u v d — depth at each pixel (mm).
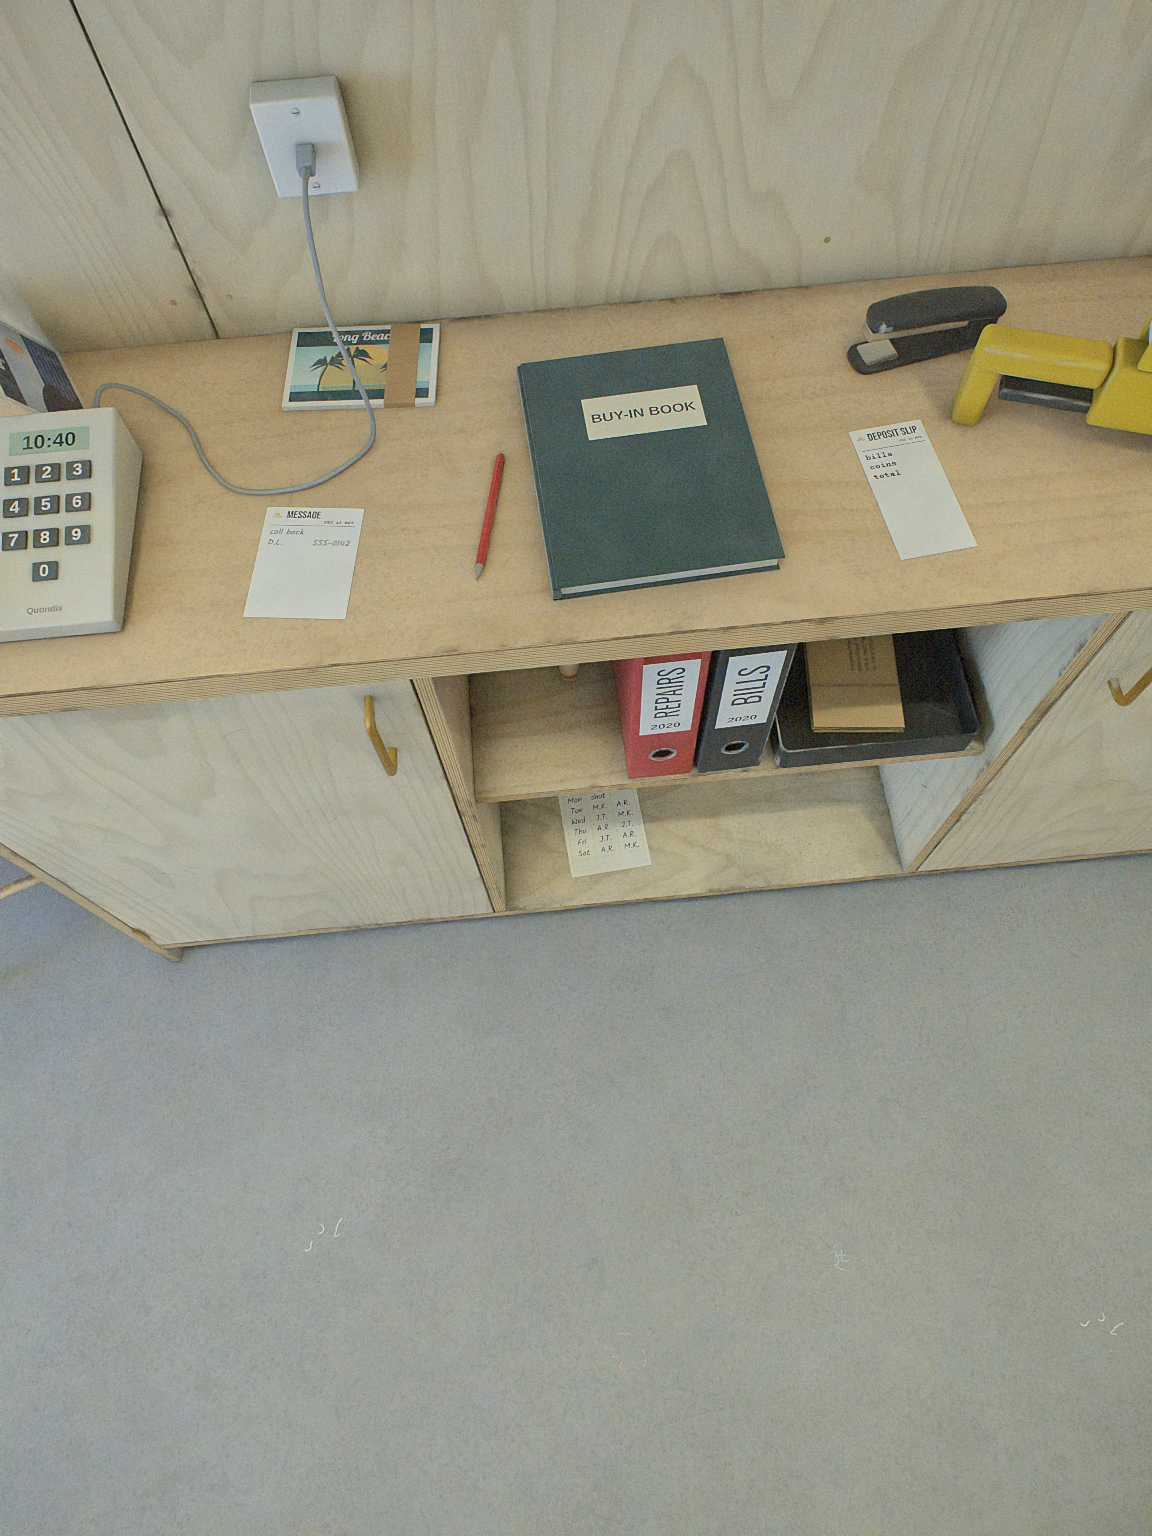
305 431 962
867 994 1613
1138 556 873
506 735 1267
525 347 1000
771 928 1663
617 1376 1401
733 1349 1410
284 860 1302
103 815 1128
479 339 1006
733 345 993
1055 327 990
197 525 918
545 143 869
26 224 892
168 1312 1451
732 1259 1458
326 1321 1440
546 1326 1429
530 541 899
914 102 866
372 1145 1539
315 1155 1535
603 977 1637
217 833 1203
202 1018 1628
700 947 1653
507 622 864
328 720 978
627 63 816
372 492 928
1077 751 1216
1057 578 866
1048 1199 1479
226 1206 1508
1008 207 966
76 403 971
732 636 869
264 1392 1405
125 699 871
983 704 1232
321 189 857
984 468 919
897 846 1611
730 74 831
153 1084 1587
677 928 1668
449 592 879
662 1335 1420
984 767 1247
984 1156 1506
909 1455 1352
